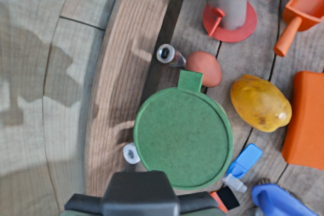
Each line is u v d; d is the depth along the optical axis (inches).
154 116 8.14
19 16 4.90
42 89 7.56
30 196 7.84
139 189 2.16
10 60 5.16
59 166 10.53
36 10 5.30
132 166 23.80
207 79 9.31
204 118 6.82
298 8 6.88
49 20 6.16
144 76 13.44
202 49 11.21
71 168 11.84
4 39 4.79
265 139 9.22
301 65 7.45
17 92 5.91
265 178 9.06
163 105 7.84
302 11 6.80
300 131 6.40
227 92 10.50
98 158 11.41
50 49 7.43
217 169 6.58
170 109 7.65
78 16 8.13
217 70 9.15
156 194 2.02
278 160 8.61
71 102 10.30
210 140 6.72
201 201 2.95
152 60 18.07
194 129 7.08
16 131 6.30
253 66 9.46
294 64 7.79
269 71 8.90
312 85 5.86
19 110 6.26
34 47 6.05
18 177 6.90
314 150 5.82
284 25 7.75
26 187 7.46
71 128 10.95
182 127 7.38
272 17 8.17
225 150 6.38
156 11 11.32
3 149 5.93
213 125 6.63
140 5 9.51
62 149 10.57
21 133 6.62
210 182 6.68
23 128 6.71
